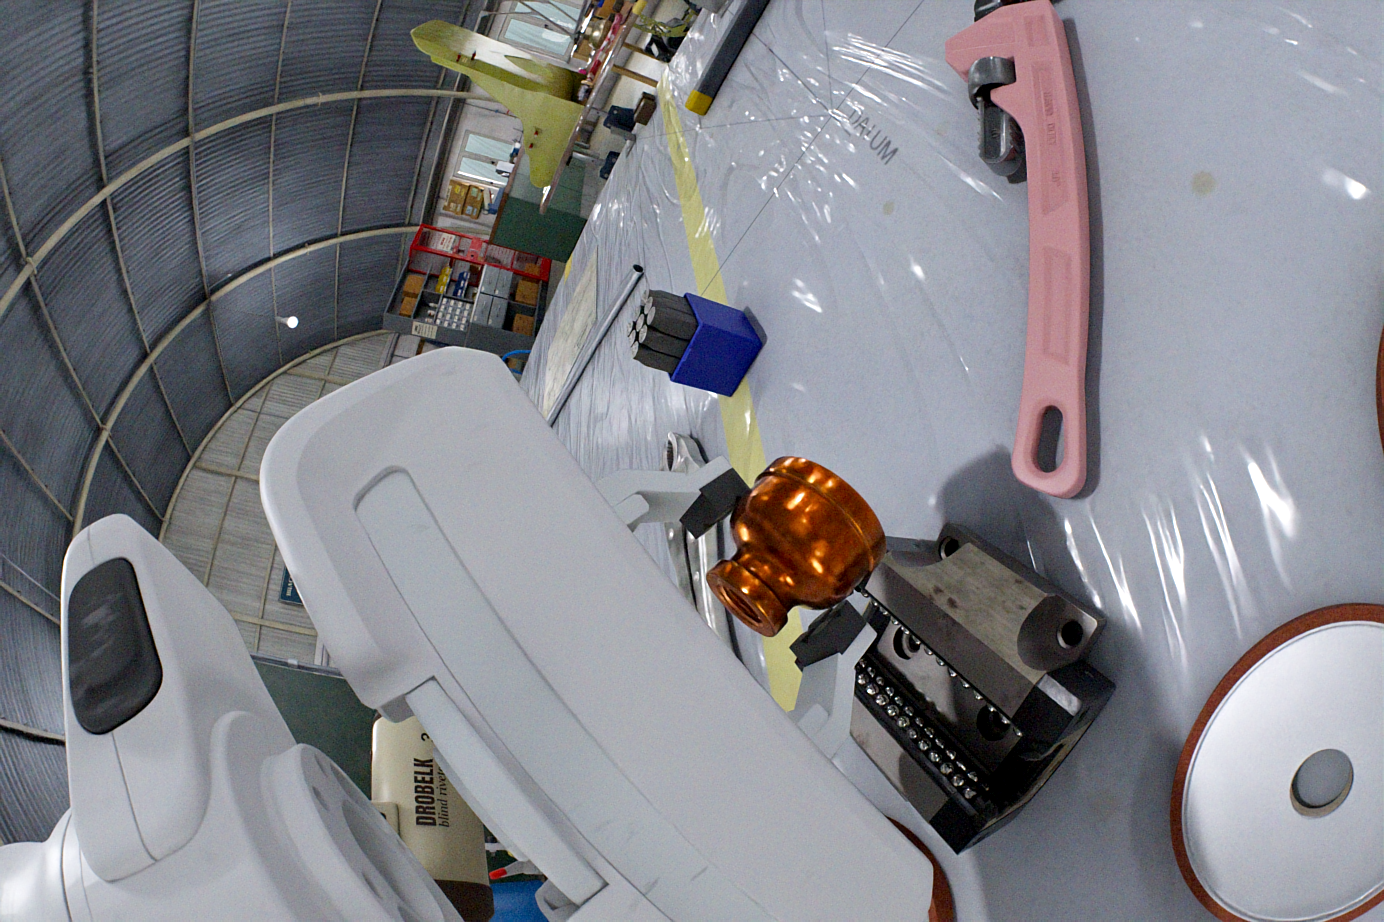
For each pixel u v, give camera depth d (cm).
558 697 9.8
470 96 586.0
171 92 252.3
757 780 10.0
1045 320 16.4
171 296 410.1
